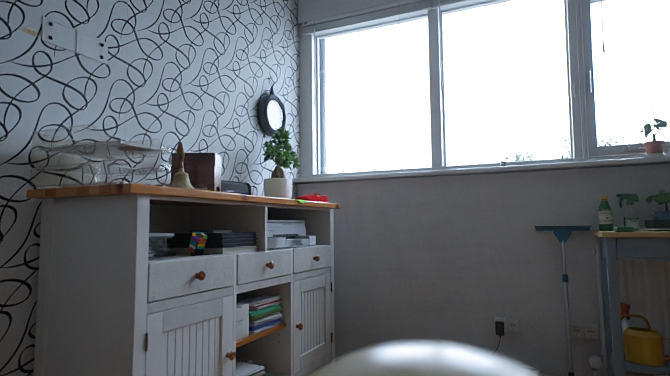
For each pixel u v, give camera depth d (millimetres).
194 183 1614
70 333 1408
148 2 1989
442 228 2684
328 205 2441
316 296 2340
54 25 1596
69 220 1446
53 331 1440
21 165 1478
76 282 1414
